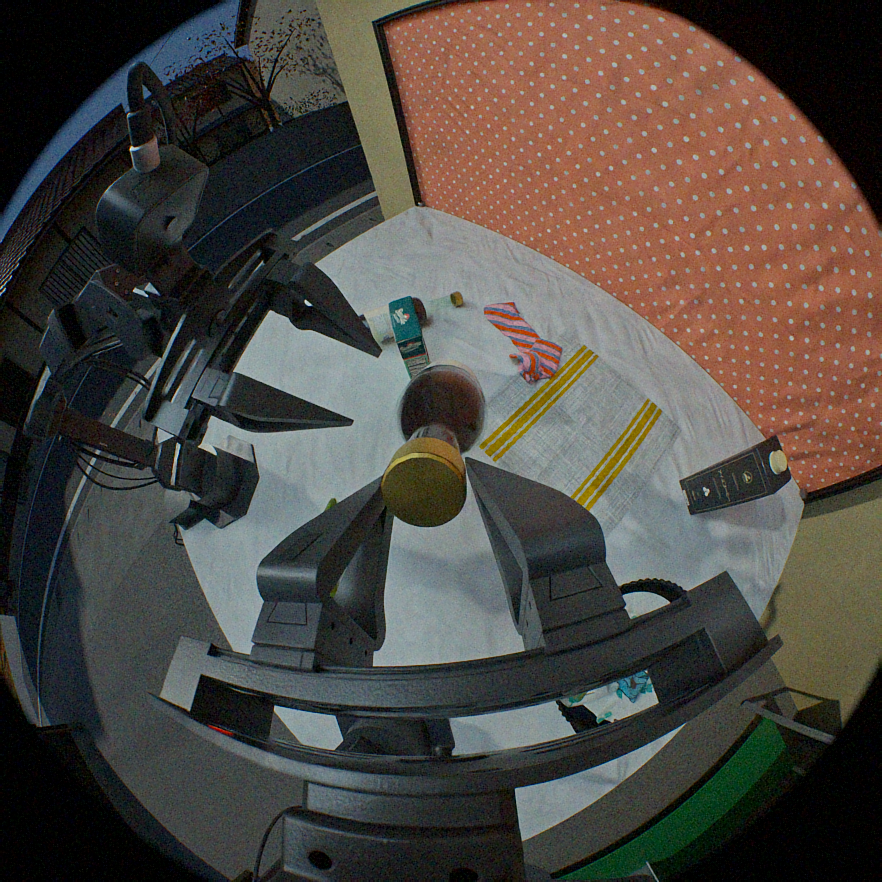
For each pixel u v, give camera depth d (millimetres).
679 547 383
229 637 426
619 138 259
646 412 471
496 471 103
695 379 478
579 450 468
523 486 85
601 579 53
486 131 423
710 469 332
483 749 315
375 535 109
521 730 321
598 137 285
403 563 447
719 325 381
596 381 506
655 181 282
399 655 395
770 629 625
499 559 94
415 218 784
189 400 118
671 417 461
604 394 495
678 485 418
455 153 538
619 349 524
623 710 295
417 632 405
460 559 438
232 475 500
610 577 53
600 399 493
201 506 514
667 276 417
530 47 169
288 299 160
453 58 258
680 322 464
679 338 493
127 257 56
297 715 362
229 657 51
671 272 402
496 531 102
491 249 675
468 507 464
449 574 432
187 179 52
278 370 625
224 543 496
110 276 89
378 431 531
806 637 382
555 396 507
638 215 367
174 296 99
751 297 280
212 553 492
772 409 355
